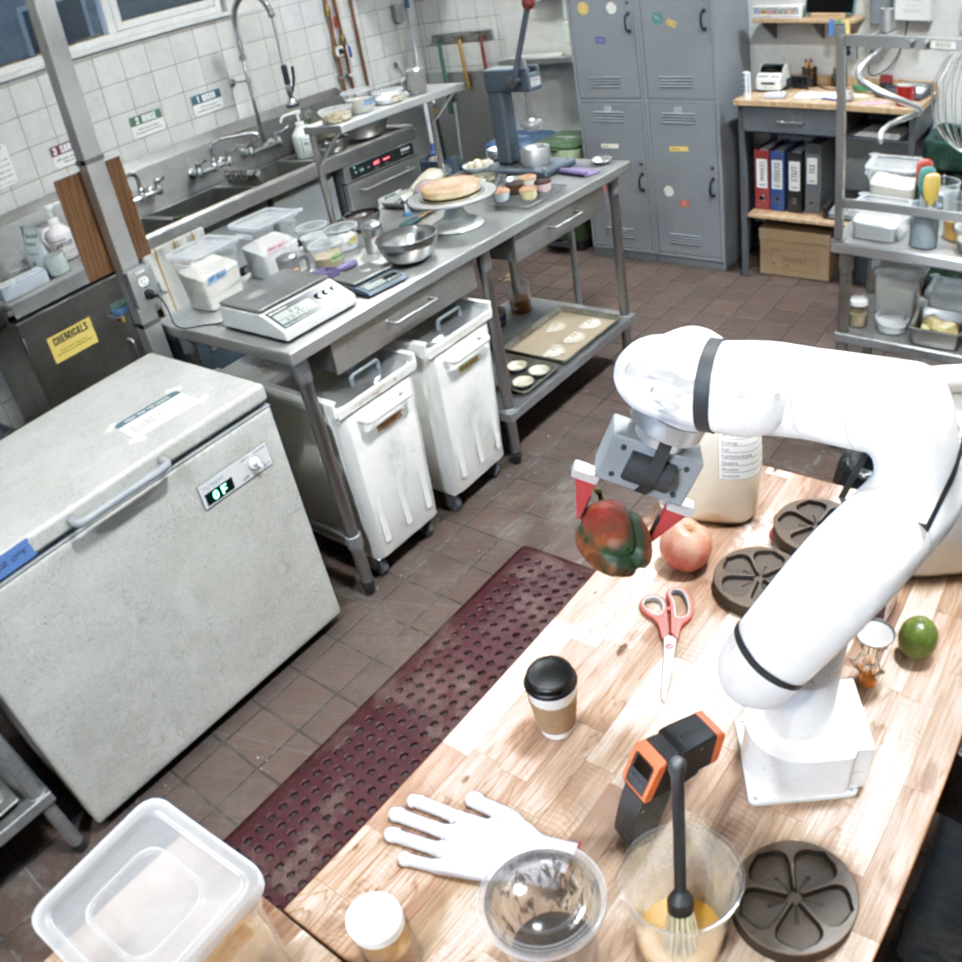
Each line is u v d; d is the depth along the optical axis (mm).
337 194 4475
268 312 2208
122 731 2006
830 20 3557
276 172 4611
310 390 2263
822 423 650
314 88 4769
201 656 2164
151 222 3991
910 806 869
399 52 5209
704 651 1122
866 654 1065
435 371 2623
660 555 1300
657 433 798
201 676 2179
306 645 2541
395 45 5165
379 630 2550
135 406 2130
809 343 3634
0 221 3504
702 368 677
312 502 2739
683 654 1125
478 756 1038
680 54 3892
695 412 689
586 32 4128
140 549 1937
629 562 858
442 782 1012
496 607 2537
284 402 2460
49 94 3544
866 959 737
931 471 605
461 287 2632
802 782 887
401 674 2371
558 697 976
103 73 3726
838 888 791
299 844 1935
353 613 2632
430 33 5245
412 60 5318
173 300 3688
